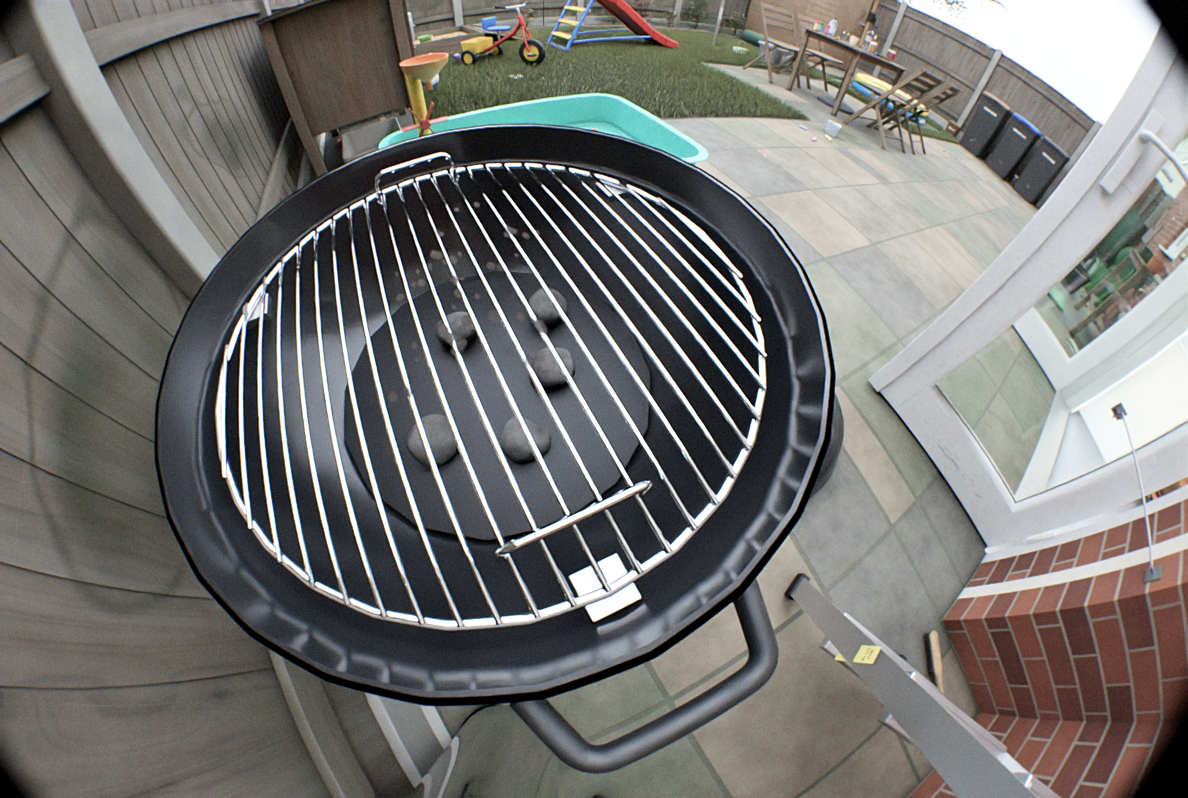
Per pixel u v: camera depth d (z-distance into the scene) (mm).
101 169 212
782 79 2993
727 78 2556
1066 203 312
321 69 891
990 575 642
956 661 594
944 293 1314
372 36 881
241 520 188
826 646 499
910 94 3861
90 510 179
